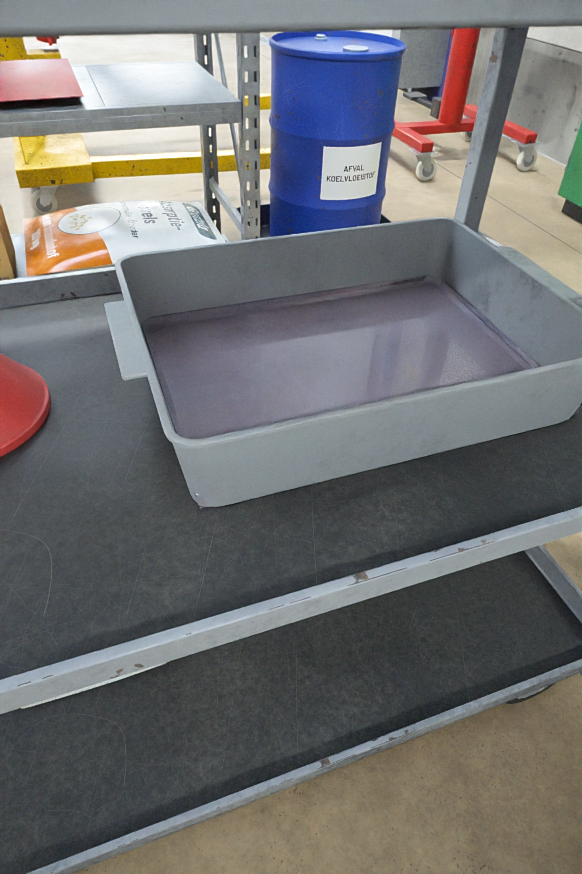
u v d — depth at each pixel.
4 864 0.571
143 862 0.741
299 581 0.424
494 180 2.680
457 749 0.853
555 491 0.499
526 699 0.900
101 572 0.424
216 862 0.743
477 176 0.771
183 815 0.582
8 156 2.712
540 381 0.492
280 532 0.457
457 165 2.822
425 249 0.722
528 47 2.929
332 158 1.705
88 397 0.572
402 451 0.501
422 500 0.486
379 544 0.451
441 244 0.721
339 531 0.459
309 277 0.688
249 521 0.464
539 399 0.514
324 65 1.554
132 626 0.394
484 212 2.389
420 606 0.798
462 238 0.693
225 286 0.659
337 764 0.642
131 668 0.369
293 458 0.454
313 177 1.749
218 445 0.410
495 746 0.858
